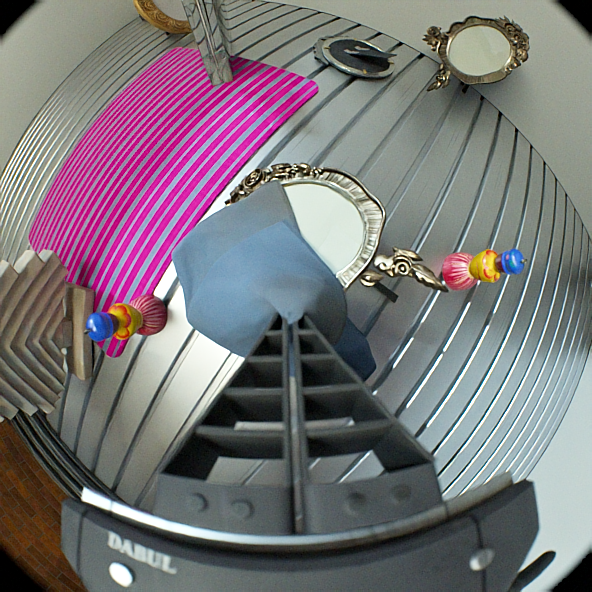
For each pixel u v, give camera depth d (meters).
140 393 0.239
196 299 0.187
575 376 0.250
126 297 0.239
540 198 0.257
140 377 0.240
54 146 0.246
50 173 0.245
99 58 0.255
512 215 0.254
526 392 0.247
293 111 0.249
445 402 0.245
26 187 0.243
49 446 0.202
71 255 0.239
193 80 0.249
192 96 0.248
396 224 0.249
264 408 0.071
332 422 0.242
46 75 0.179
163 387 0.252
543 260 0.253
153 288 0.240
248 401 0.068
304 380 0.085
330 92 0.254
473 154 0.255
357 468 0.241
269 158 0.258
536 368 0.248
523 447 0.244
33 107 0.220
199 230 0.231
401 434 0.052
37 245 0.238
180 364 0.243
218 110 0.248
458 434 0.243
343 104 0.253
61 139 0.247
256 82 0.250
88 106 0.250
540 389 0.247
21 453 0.522
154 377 0.240
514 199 0.255
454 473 0.241
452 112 0.257
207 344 0.243
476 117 0.268
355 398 0.070
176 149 0.245
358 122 0.253
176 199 0.244
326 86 0.254
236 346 0.199
